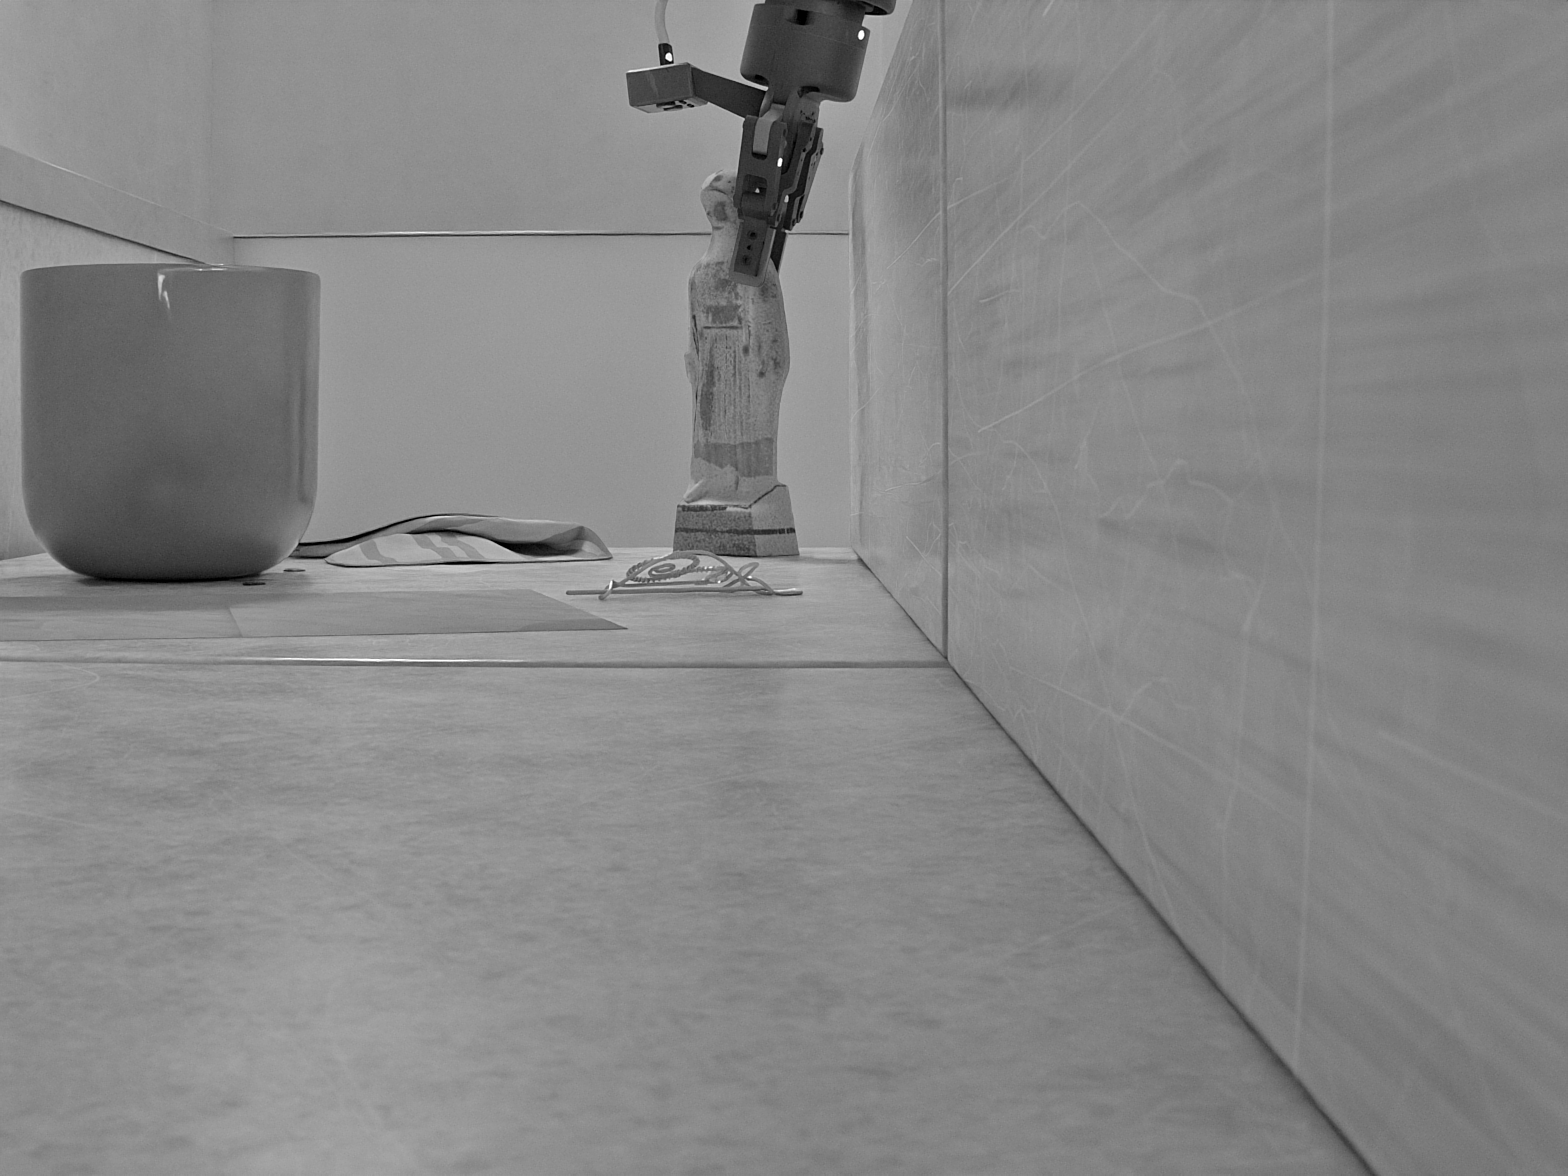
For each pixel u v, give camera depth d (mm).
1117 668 352
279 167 2271
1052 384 431
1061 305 418
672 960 296
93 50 1856
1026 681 472
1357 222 209
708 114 2256
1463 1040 173
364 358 1843
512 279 1839
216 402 1021
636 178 2258
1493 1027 165
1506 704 165
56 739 505
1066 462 412
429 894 338
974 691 586
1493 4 167
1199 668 286
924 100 753
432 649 726
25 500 1052
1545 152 156
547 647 734
